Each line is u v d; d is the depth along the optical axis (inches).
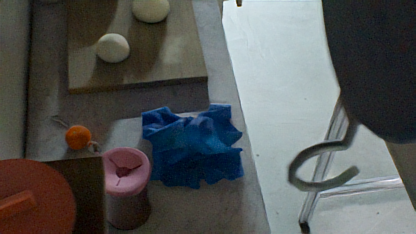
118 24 57.34
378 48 9.79
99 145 49.19
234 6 111.68
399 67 9.08
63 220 23.15
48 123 50.71
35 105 51.88
